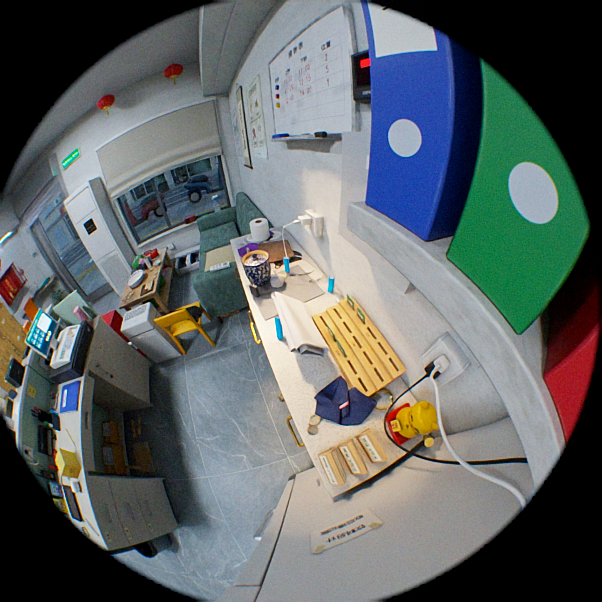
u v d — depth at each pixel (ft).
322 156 1.528
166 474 2.542
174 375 4.433
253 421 3.682
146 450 2.828
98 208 3.881
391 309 1.490
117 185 4.279
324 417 1.354
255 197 5.253
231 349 4.976
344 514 0.656
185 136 4.457
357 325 1.770
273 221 4.228
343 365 1.593
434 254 0.238
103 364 2.484
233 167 6.337
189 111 3.725
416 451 1.094
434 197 0.201
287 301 1.895
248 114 2.848
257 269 2.206
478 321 0.173
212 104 3.872
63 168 1.980
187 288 6.813
